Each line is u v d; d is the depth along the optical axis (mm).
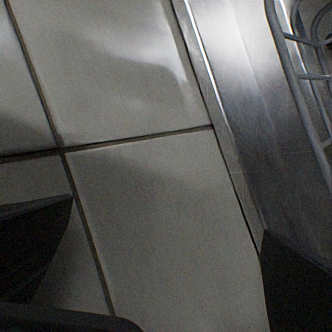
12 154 128
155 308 161
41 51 152
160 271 171
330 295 75
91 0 192
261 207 253
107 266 146
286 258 98
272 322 100
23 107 136
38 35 154
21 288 89
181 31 265
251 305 233
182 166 216
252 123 292
